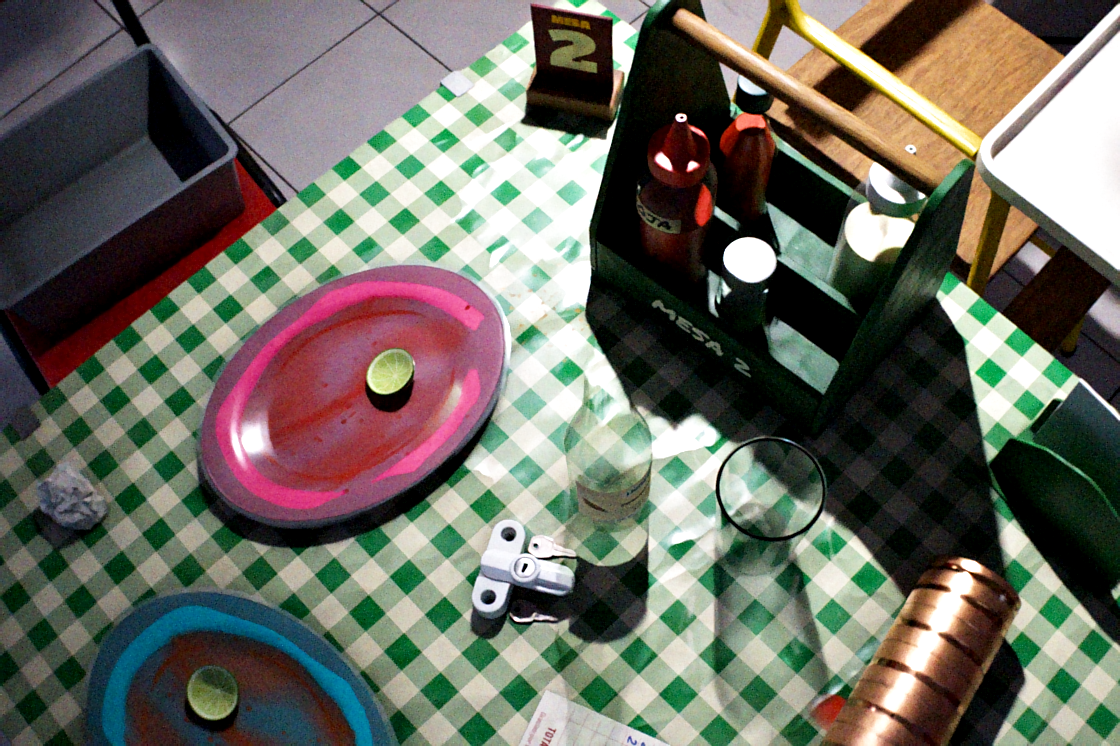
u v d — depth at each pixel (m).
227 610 0.838
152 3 2.096
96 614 0.854
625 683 0.830
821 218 0.983
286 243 0.992
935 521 0.878
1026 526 0.875
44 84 2.020
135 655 0.826
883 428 0.911
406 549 0.875
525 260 0.981
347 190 1.014
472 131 1.039
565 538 0.878
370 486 0.879
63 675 0.834
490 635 0.847
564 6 1.101
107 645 0.824
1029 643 0.836
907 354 0.939
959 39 1.284
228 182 1.282
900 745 0.736
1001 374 0.930
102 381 0.939
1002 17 1.299
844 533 0.876
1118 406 1.718
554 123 1.041
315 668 0.822
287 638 0.830
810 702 0.822
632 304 0.961
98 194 1.366
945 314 0.954
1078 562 0.858
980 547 0.868
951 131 1.004
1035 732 0.807
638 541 0.876
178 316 0.964
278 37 2.048
